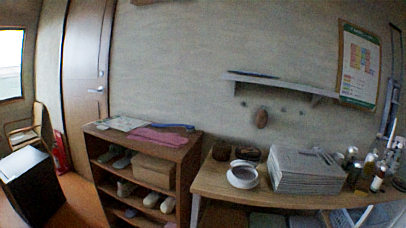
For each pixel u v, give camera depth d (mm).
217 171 561
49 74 1192
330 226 575
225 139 813
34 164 669
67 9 945
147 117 910
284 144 735
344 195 374
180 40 759
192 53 759
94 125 726
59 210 829
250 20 648
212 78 762
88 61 972
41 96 1352
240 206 885
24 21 933
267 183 495
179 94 825
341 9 483
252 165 513
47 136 1491
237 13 655
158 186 638
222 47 715
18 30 908
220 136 816
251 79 561
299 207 380
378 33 424
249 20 649
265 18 626
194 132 773
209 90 779
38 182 672
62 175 1261
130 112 939
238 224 696
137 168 648
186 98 820
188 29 735
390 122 489
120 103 947
